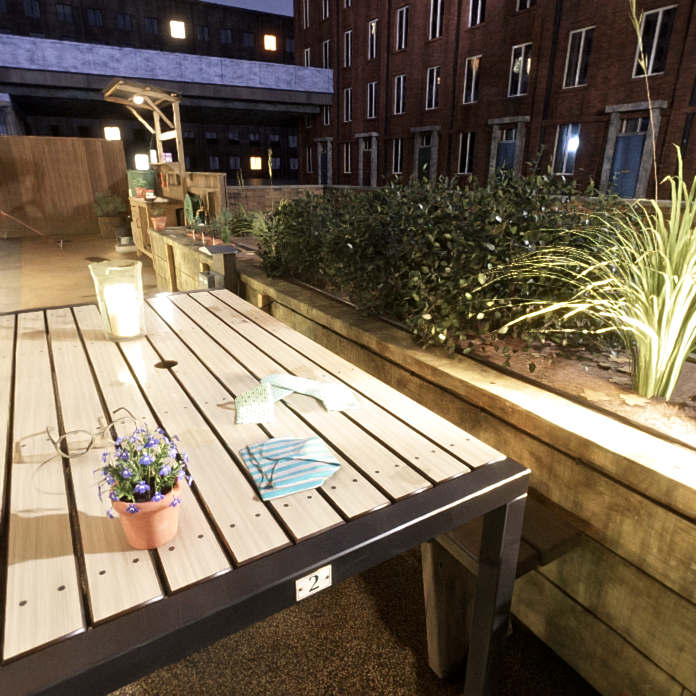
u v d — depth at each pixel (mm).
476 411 1438
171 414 1029
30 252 7756
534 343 1767
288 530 702
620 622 1154
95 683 516
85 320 1671
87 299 4966
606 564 1157
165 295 2003
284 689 1244
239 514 731
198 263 3762
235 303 1888
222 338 1494
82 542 676
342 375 1227
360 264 2040
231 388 1153
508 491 823
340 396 1099
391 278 1923
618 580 1138
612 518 1120
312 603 1489
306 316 2300
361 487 794
